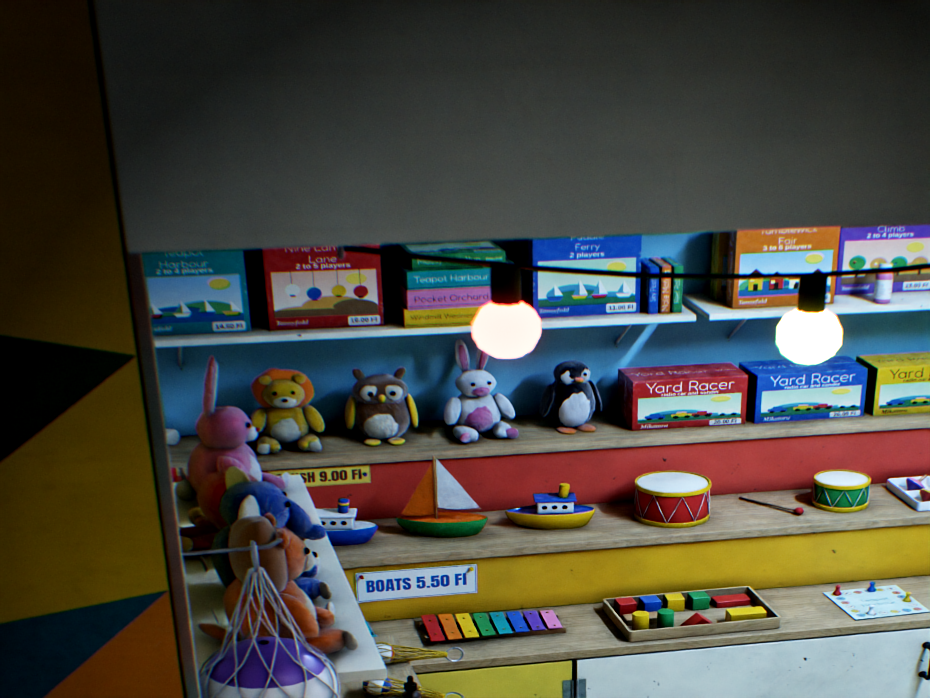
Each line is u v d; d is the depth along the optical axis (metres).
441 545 4.252
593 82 0.925
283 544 2.128
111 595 1.016
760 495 4.594
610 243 4.232
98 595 1.014
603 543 4.297
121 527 0.995
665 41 0.922
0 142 0.873
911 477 4.657
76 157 0.885
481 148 0.930
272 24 0.874
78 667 1.035
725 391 4.500
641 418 4.486
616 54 0.920
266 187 0.915
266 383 4.258
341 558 4.170
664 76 0.932
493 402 4.418
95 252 0.912
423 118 0.915
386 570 4.211
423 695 3.582
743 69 0.940
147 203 0.906
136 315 1.083
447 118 0.918
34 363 0.935
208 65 0.877
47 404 0.948
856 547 4.483
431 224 0.945
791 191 0.982
